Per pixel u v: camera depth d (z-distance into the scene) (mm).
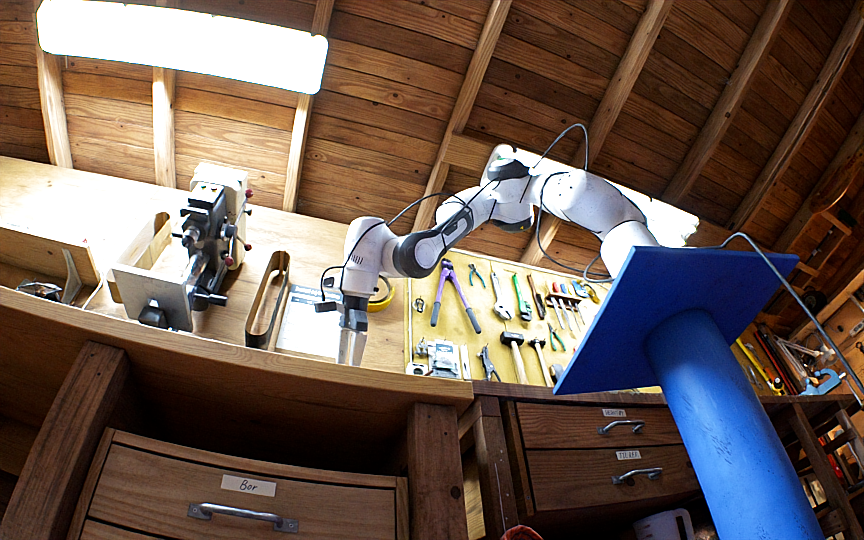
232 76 1282
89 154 1567
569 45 1522
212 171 1156
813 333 2632
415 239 841
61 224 1227
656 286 483
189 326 896
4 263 1001
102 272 1141
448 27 1454
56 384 570
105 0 1159
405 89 1605
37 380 562
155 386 564
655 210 1820
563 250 2233
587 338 553
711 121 1726
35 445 341
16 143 1434
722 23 1439
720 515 359
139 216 1418
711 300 516
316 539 439
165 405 610
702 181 1999
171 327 897
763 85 1632
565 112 1721
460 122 1598
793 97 1668
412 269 837
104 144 1553
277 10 1337
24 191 1250
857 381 260
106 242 1264
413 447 562
